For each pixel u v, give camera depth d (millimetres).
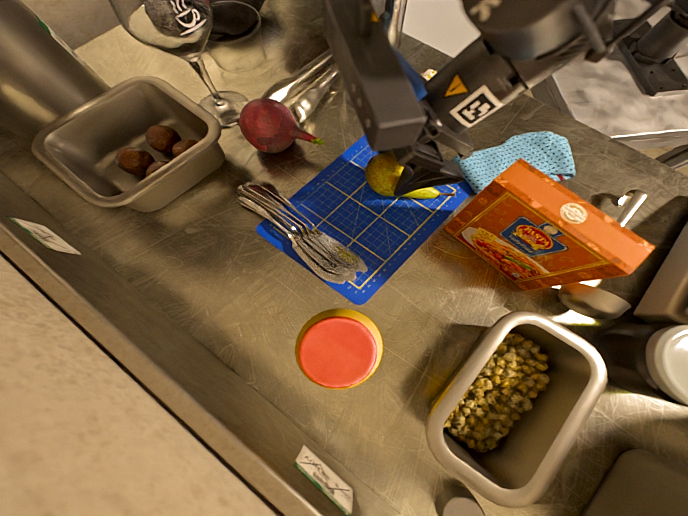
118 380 213
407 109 155
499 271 335
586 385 241
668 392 242
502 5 124
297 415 287
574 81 470
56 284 236
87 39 471
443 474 273
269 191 351
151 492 155
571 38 147
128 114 354
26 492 120
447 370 301
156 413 209
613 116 448
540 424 247
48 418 154
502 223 263
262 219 353
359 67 162
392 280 331
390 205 357
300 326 314
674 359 245
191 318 315
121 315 249
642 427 287
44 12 416
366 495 252
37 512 117
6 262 250
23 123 344
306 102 372
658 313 287
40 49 307
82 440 155
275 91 399
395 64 164
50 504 122
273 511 199
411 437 282
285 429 261
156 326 274
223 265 334
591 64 482
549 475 219
